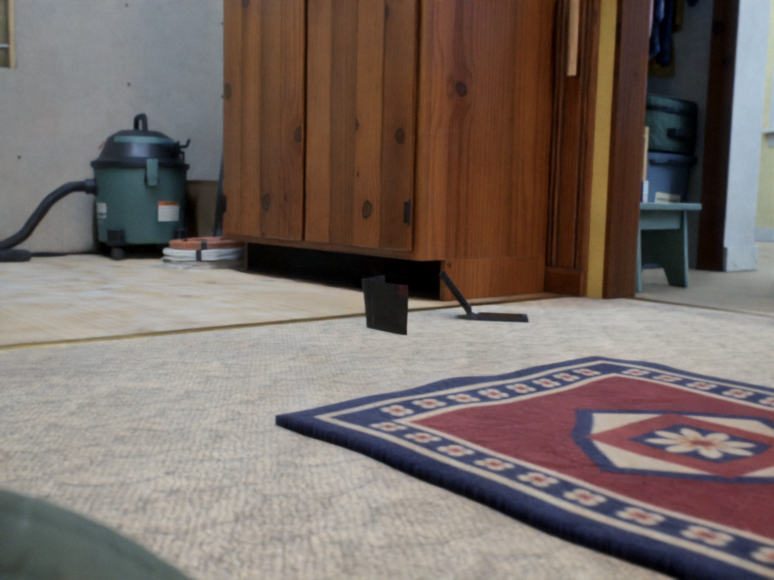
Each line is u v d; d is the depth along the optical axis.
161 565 0.310
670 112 3.069
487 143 2.080
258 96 2.446
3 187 3.021
